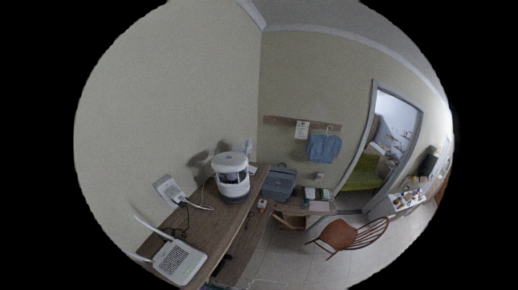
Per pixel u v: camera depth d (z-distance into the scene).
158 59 0.140
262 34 0.609
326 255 0.629
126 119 0.128
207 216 0.288
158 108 0.212
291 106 0.872
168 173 0.273
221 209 0.328
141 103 0.157
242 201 0.376
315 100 0.796
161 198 0.232
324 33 0.464
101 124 0.059
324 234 0.747
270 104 0.911
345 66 0.581
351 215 1.220
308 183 1.161
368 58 0.448
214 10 0.132
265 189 0.927
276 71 0.769
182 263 0.072
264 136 1.056
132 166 0.153
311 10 0.208
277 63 0.733
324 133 0.889
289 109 0.888
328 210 0.813
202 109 0.383
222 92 0.469
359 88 0.627
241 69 0.556
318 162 0.964
